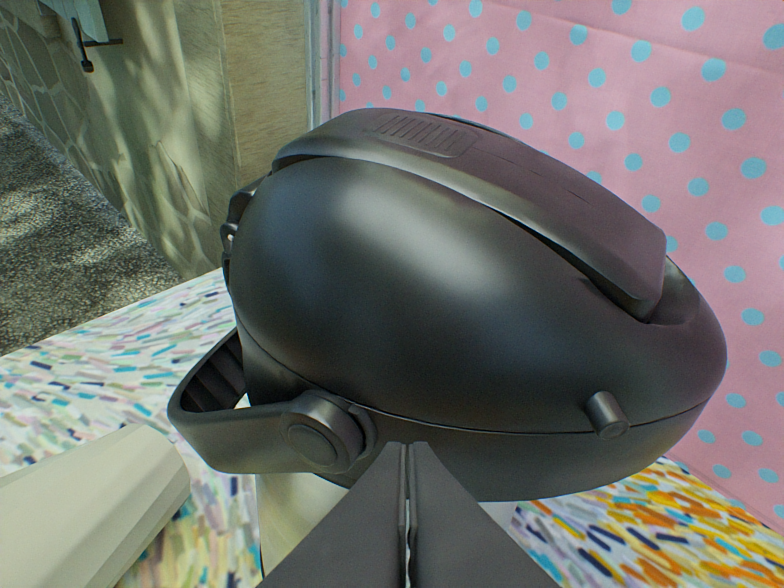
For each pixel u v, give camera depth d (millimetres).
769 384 389
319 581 66
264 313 167
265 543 294
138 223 1938
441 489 97
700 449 454
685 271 400
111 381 496
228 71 979
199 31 995
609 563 401
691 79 345
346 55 574
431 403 151
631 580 392
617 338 152
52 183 2212
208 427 192
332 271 153
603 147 406
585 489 186
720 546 420
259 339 172
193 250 1594
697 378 162
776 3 299
